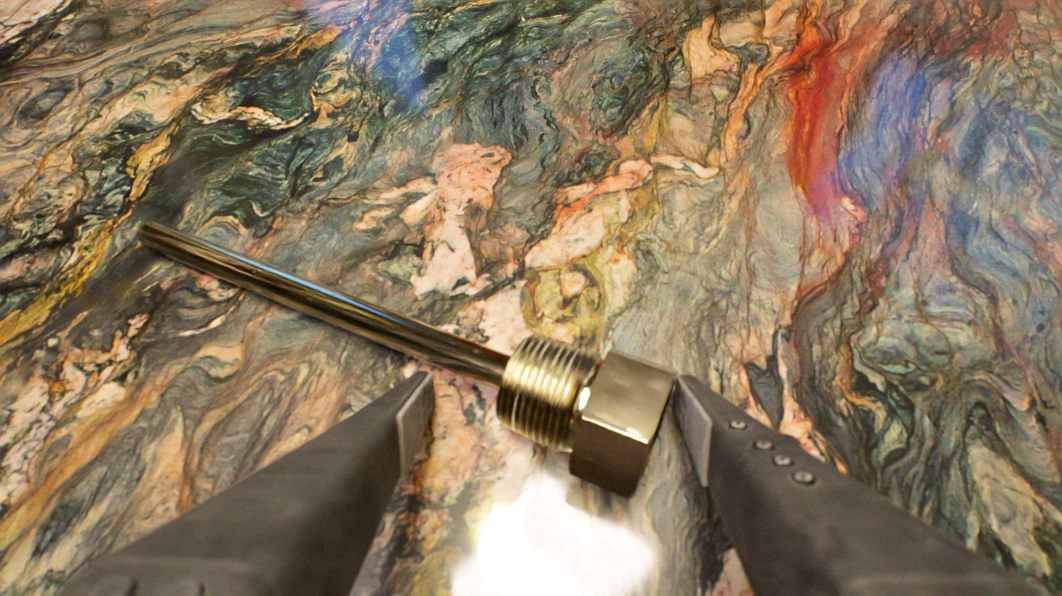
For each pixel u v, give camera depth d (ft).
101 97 0.769
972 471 0.483
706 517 0.470
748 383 0.531
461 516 0.475
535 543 0.463
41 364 0.558
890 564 0.226
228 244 0.630
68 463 0.505
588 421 0.416
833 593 0.223
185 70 0.794
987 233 0.614
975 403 0.515
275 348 0.561
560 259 0.609
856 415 0.512
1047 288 0.576
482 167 0.681
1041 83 0.740
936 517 0.465
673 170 0.672
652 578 0.447
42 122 0.746
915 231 0.618
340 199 0.661
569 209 0.645
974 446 0.494
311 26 0.839
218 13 0.865
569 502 0.479
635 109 0.728
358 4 0.866
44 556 0.464
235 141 0.716
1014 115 0.709
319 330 0.571
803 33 0.804
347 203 0.657
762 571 0.294
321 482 0.297
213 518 0.259
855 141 0.691
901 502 0.472
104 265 0.620
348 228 0.638
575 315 0.573
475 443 0.507
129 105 0.758
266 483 0.294
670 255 0.608
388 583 0.450
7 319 0.586
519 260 0.610
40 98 0.772
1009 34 0.796
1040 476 0.479
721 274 0.594
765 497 0.296
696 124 0.711
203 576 0.219
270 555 0.236
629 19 0.829
